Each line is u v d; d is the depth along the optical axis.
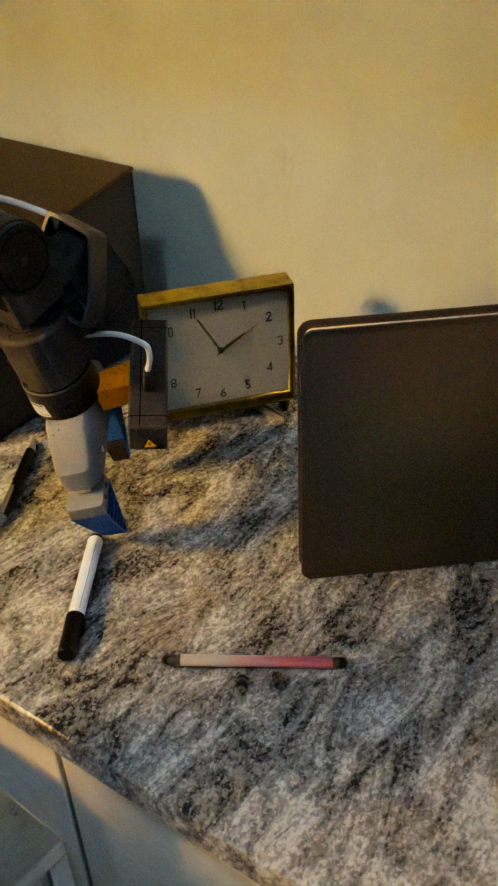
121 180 1.011
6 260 0.640
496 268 0.912
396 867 0.592
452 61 0.836
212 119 1.019
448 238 0.926
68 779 0.748
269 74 0.950
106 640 0.755
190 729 0.682
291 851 0.603
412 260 0.962
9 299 0.657
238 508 0.882
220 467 0.934
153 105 1.057
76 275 0.707
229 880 0.667
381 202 0.949
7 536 0.862
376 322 0.681
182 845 0.684
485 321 0.673
